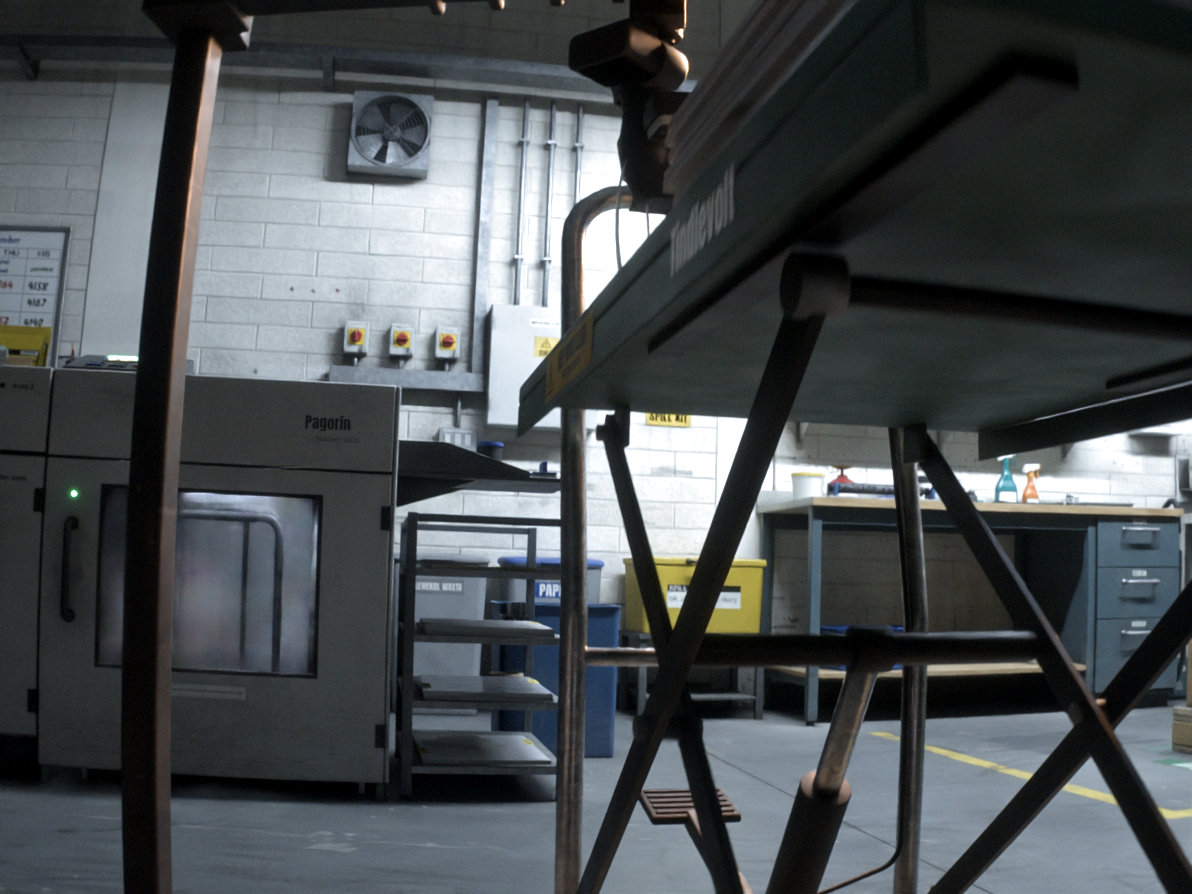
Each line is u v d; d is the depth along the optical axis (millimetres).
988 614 5285
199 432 2667
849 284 524
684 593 4561
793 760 3510
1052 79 340
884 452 5251
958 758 3500
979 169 441
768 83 509
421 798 2740
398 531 4739
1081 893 1875
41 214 4534
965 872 1068
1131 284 597
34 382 2581
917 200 483
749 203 442
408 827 2407
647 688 4897
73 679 2536
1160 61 330
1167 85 347
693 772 763
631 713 4709
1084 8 317
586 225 1265
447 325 4874
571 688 1122
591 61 1054
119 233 4598
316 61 4595
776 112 414
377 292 4823
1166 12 324
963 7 310
